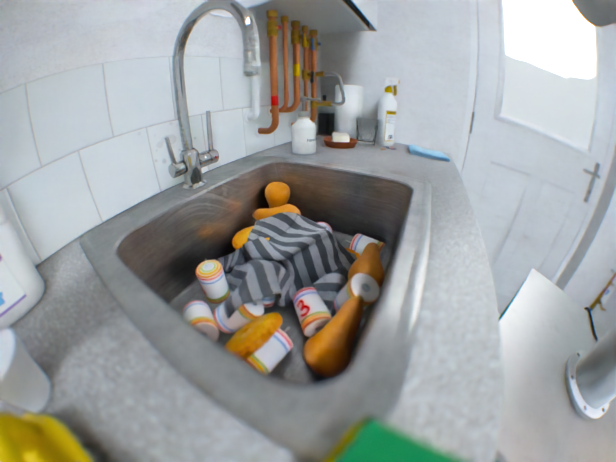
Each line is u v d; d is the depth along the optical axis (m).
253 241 0.408
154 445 0.088
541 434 0.094
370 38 0.721
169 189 0.452
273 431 0.107
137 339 0.159
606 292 0.489
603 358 0.082
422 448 0.068
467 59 0.576
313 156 0.644
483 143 0.780
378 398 0.123
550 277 0.800
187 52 0.382
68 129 0.231
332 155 0.656
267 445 0.101
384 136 0.784
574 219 0.616
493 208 0.884
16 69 0.099
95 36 0.197
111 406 0.102
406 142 0.894
